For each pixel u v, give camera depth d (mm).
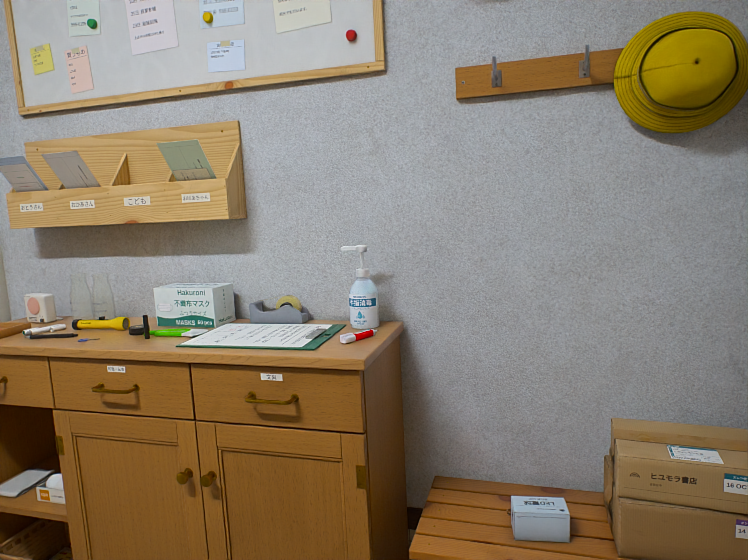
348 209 1380
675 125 1111
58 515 1396
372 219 1366
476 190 1282
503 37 1215
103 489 1316
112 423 1269
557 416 1307
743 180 1124
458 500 1276
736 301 1161
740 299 1158
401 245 1355
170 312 1439
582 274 1242
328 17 1312
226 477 1206
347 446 1100
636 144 1171
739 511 971
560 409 1302
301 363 1088
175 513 1263
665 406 1233
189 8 1415
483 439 1369
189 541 1256
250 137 1429
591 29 1163
